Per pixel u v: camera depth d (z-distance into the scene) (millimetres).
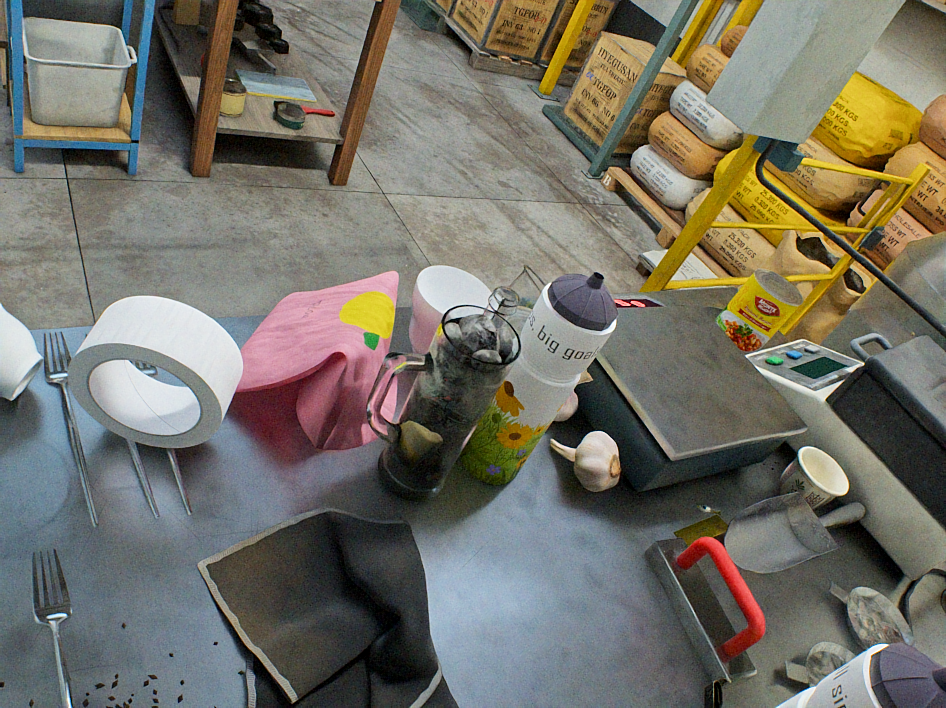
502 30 3864
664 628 565
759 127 1134
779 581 656
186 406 507
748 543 676
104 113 1915
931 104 2237
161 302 458
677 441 615
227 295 1832
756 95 1104
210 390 452
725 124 2936
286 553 485
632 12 4087
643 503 663
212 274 1869
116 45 1992
